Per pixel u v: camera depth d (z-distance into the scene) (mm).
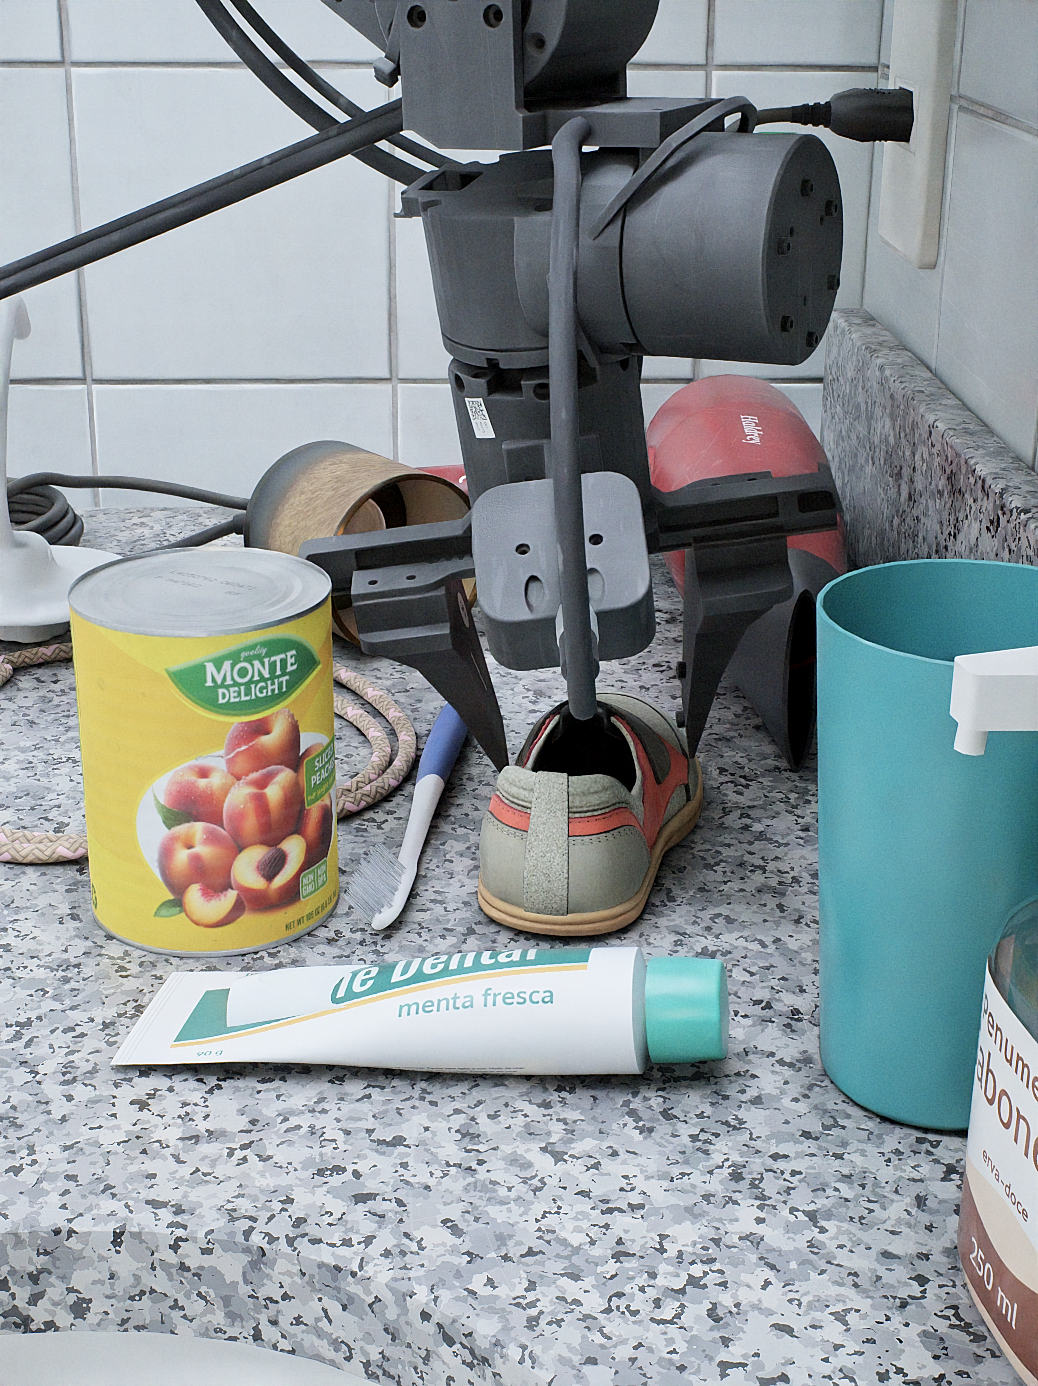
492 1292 452
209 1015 551
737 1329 441
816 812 688
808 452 849
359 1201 483
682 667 673
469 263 569
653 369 1024
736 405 876
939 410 801
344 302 1004
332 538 645
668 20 961
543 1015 519
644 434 619
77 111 965
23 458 1027
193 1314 480
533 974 524
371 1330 463
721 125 573
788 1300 451
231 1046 532
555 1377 428
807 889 635
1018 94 746
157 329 1005
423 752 711
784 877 643
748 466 814
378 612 628
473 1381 447
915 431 817
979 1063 434
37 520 916
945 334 855
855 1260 464
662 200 538
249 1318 477
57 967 586
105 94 963
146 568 607
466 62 541
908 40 877
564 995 520
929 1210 482
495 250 563
